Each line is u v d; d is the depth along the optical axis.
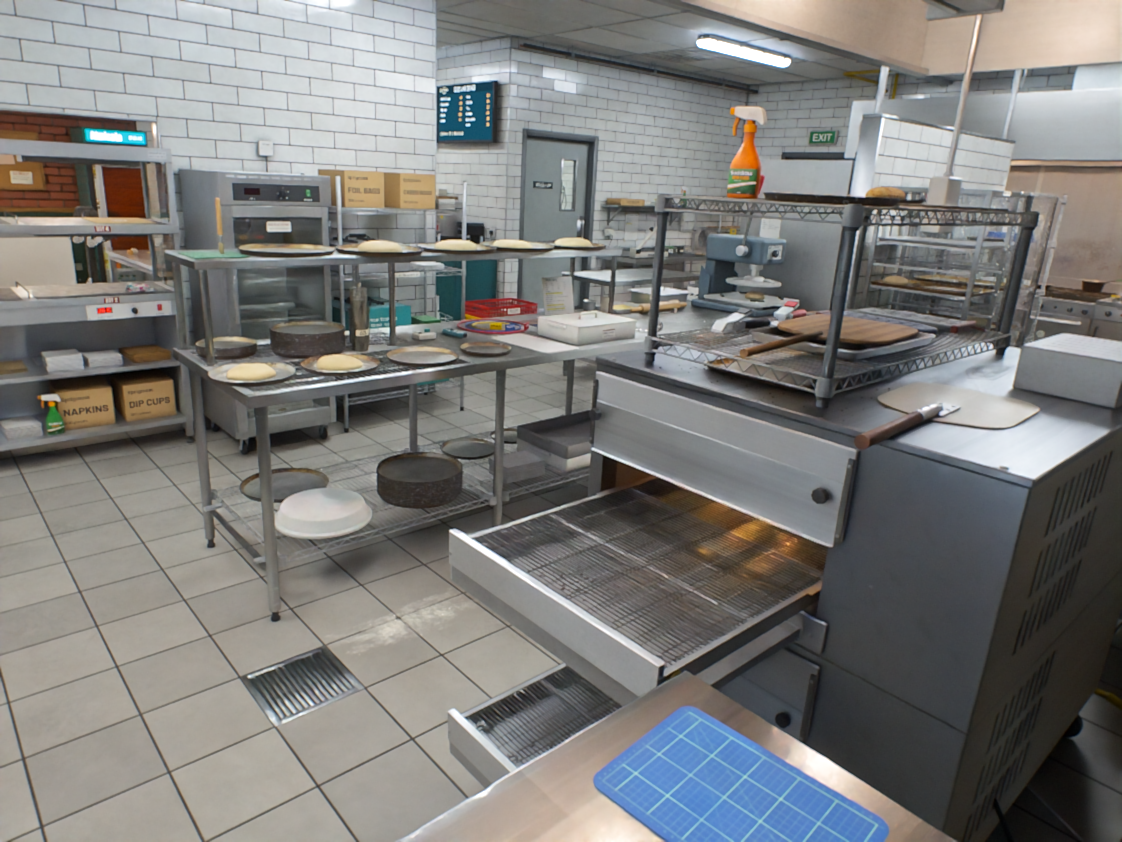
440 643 2.730
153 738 2.213
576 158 7.876
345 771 2.126
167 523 3.539
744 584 1.710
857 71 7.324
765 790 0.943
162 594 2.953
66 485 3.901
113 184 7.093
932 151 4.900
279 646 2.667
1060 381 1.792
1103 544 1.827
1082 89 6.285
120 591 2.960
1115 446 1.626
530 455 3.681
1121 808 2.129
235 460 4.342
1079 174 6.898
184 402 4.486
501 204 7.400
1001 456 1.360
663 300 4.608
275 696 2.413
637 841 0.863
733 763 0.985
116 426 4.298
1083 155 5.961
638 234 8.674
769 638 1.603
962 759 1.431
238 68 4.433
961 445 1.410
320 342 3.008
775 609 1.527
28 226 3.759
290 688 2.454
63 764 2.100
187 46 4.232
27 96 3.825
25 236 7.707
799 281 4.975
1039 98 6.121
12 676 2.445
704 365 1.952
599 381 1.995
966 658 1.390
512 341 3.517
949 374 1.991
